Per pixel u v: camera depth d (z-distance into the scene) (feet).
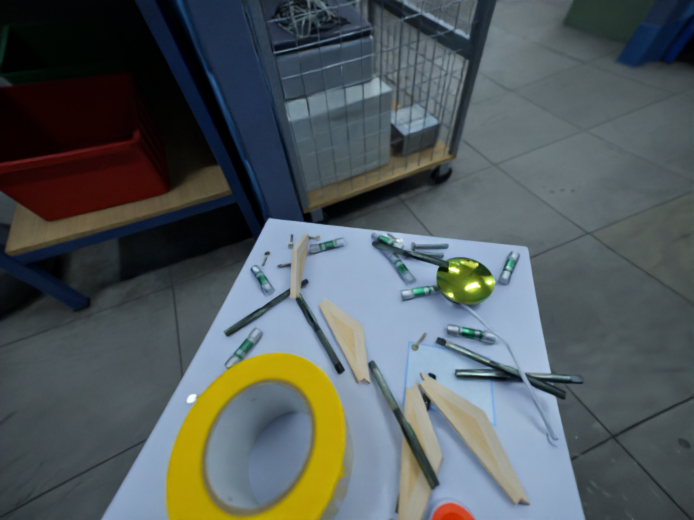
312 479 0.783
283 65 2.839
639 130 4.333
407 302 1.417
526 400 1.161
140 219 2.795
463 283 1.311
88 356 2.903
